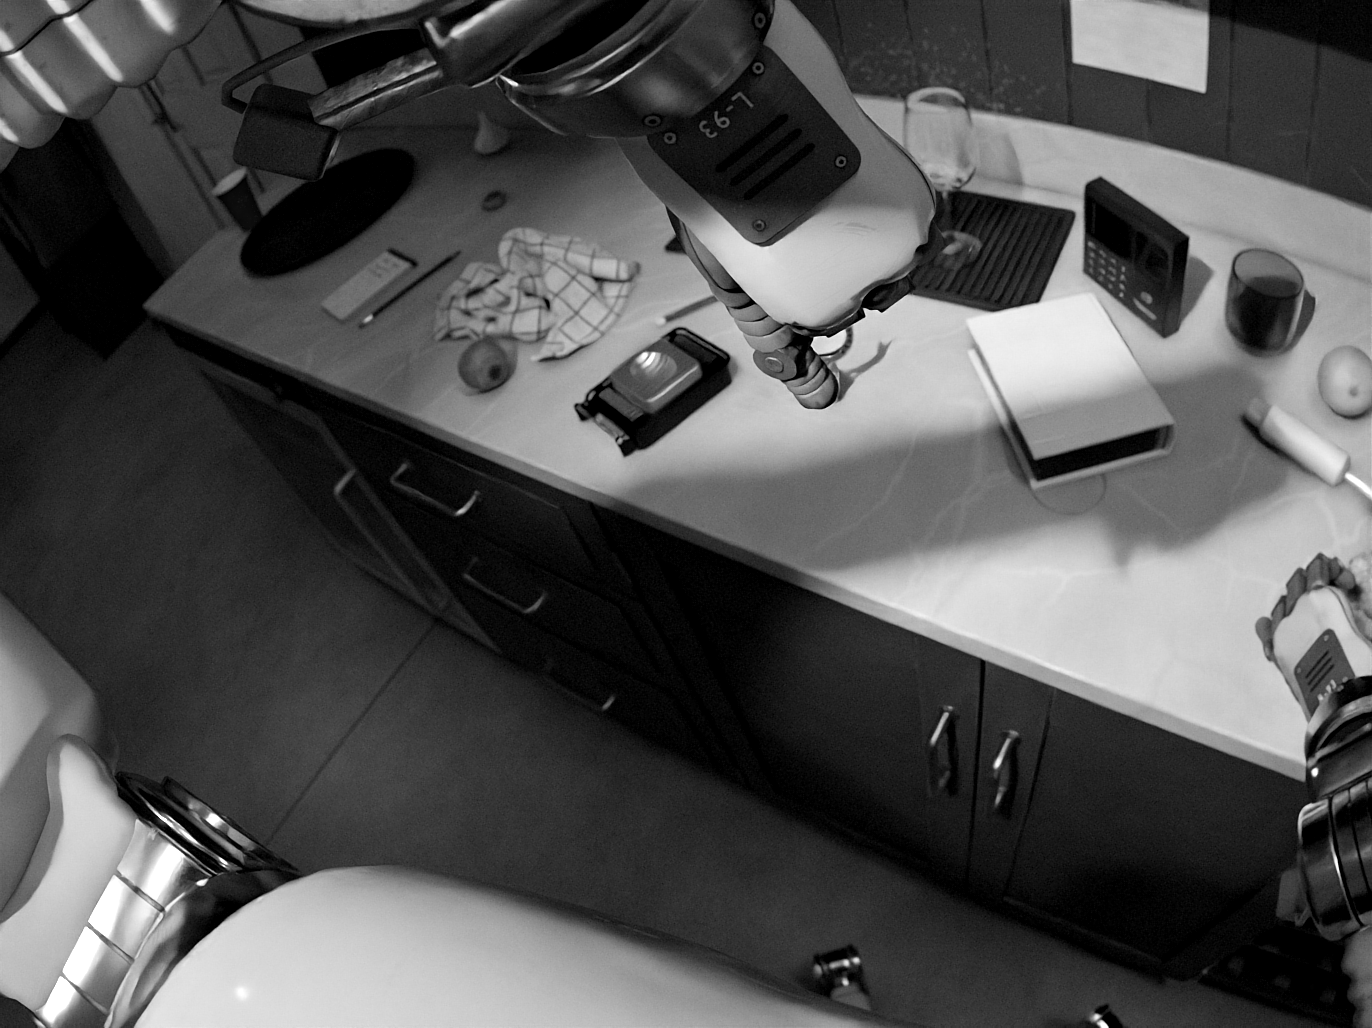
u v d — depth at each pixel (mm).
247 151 182
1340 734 315
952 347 826
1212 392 714
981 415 765
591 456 851
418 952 134
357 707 1885
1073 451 677
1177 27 693
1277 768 520
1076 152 886
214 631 2155
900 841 1227
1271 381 703
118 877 185
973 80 900
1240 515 632
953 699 744
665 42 146
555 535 988
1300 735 509
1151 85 767
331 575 2168
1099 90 812
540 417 906
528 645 1519
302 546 2267
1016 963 1238
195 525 2468
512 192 1247
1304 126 678
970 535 692
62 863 176
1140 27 721
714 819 1542
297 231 1394
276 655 2044
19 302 4241
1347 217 710
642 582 955
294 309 1216
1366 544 577
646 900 1470
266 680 2001
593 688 1483
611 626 1134
